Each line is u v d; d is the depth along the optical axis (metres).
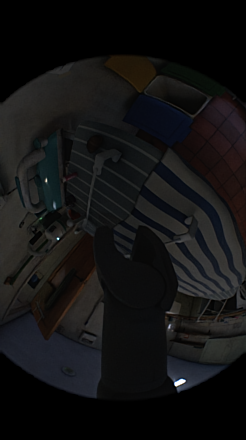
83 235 1.999
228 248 0.163
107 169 0.189
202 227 0.176
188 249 0.232
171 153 0.122
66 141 0.174
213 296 0.347
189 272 0.293
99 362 0.479
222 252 0.180
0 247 0.229
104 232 0.130
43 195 0.254
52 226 0.481
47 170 0.195
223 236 0.155
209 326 0.965
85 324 1.133
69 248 1.743
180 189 0.153
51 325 0.546
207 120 0.283
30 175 0.252
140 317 0.061
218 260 0.201
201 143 0.482
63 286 0.983
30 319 0.629
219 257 0.194
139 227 0.153
